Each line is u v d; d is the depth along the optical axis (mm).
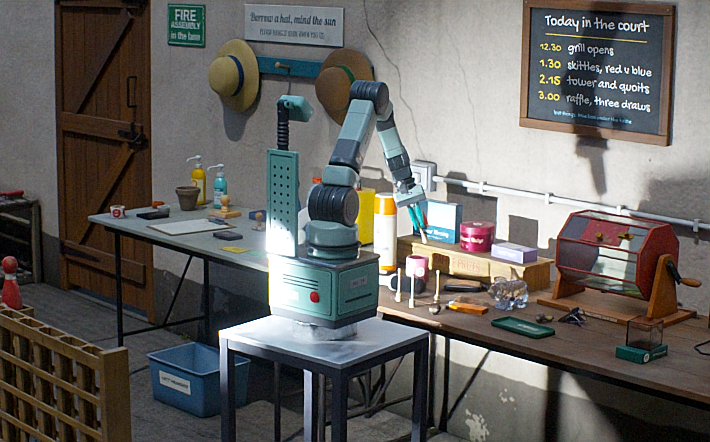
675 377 3349
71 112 6745
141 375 5581
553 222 4463
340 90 4988
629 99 4146
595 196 4315
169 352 5320
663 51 4014
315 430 4002
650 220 3930
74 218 6858
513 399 4702
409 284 4143
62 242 6937
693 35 3947
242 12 5564
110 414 2761
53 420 3033
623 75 4151
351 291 3514
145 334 6210
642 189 4170
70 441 2969
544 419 4604
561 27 4310
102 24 6420
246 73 5526
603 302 4052
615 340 3692
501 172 4608
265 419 5072
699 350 3573
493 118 4602
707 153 3969
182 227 5177
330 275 3459
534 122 4439
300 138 5387
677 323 3876
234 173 5747
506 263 4229
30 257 7264
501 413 4755
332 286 3464
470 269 4356
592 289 4218
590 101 4263
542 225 4501
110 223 5279
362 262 3535
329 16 5150
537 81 4418
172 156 6084
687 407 4140
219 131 5790
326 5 5166
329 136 5254
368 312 3602
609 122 4218
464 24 4643
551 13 4333
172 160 6088
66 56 6717
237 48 5559
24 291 6966
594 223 3958
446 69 4737
